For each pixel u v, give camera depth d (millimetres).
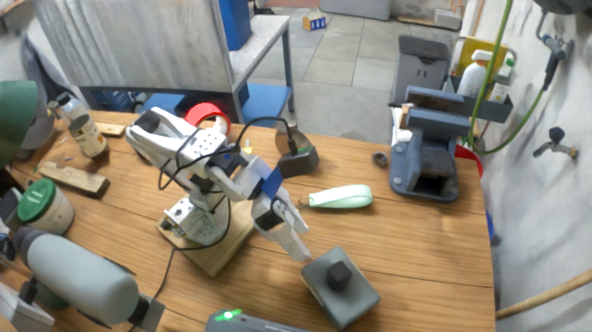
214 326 334
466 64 1060
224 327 334
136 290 237
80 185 572
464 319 383
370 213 524
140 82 1143
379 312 407
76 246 242
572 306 519
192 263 472
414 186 521
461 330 372
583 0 459
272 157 627
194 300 429
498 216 1109
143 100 2366
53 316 388
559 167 723
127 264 469
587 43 547
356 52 2725
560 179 707
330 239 495
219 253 467
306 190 566
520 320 753
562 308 564
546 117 813
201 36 907
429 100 542
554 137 615
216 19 856
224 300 429
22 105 291
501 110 983
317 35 3026
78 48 1049
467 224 494
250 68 1206
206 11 812
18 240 236
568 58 661
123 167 632
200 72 1031
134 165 634
